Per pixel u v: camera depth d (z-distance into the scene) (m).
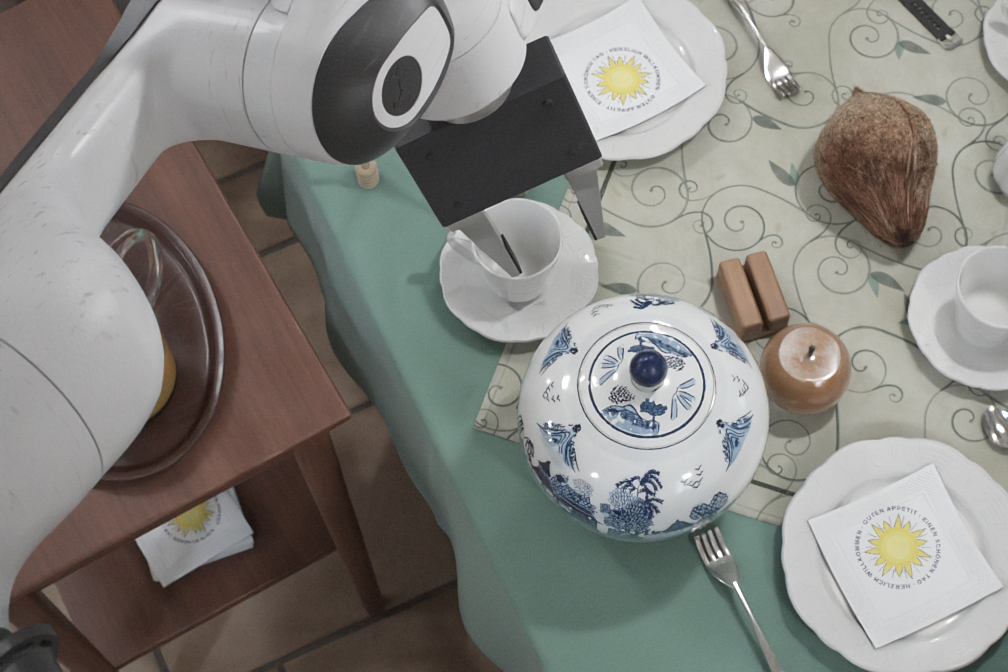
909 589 1.388
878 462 1.429
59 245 0.752
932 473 1.422
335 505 1.755
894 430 1.457
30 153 0.844
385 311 1.517
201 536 1.947
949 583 1.389
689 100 1.589
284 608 2.170
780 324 1.482
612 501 1.287
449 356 1.497
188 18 0.888
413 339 1.505
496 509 1.436
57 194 0.815
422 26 0.875
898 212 1.474
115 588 1.937
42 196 0.804
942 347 1.476
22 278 0.732
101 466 0.746
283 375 1.545
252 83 0.865
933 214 1.547
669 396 1.281
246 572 1.943
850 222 1.545
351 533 1.853
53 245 0.752
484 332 1.482
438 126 1.023
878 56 1.622
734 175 1.568
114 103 0.875
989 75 1.611
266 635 2.155
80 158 0.851
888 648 1.361
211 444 1.517
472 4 0.937
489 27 0.950
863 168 1.466
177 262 1.591
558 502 1.324
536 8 1.003
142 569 1.946
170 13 0.894
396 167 1.580
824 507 1.415
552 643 1.386
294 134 0.869
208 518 1.956
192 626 1.921
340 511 1.778
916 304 1.487
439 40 0.892
